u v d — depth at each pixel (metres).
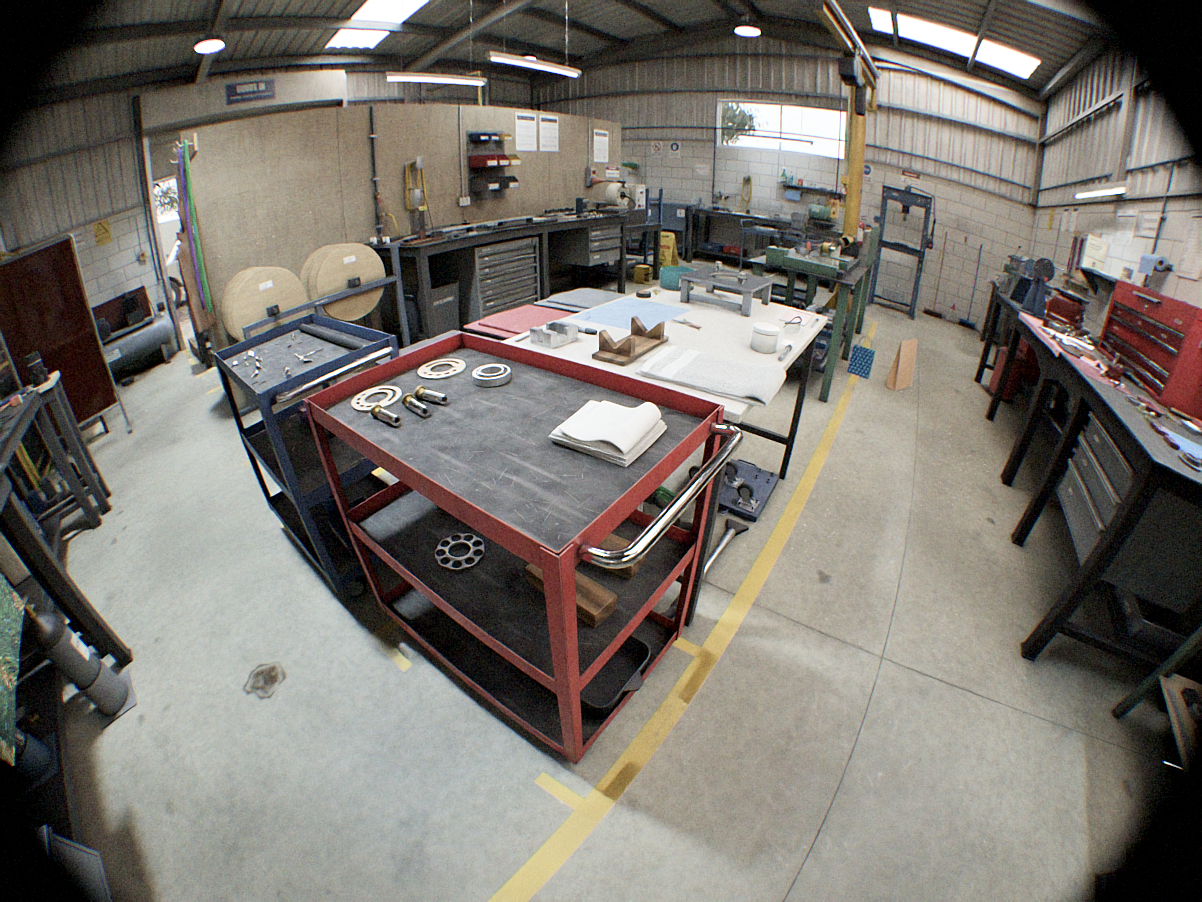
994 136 3.689
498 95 7.054
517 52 6.121
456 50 5.472
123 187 2.997
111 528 1.674
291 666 1.239
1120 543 0.788
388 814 0.888
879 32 3.779
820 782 0.955
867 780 0.928
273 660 1.245
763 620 1.465
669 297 1.836
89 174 2.550
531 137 4.032
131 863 0.515
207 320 2.157
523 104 7.507
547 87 7.429
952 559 1.615
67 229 2.577
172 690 1.038
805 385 1.872
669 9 4.795
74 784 0.611
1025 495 1.951
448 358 1.226
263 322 2.240
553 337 1.298
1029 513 1.547
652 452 0.831
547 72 7.238
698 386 1.081
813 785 0.951
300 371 1.210
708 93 5.953
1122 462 0.830
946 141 4.203
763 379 1.065
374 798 0.920
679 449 0.777
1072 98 2.204
